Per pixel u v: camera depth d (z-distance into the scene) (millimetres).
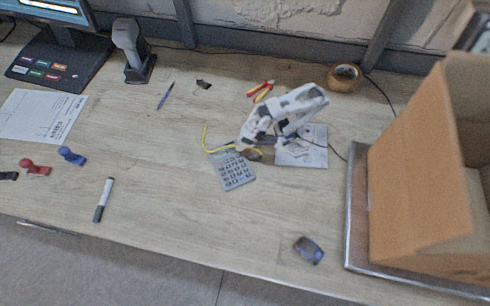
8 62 998
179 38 1021
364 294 600
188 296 1384
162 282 1419
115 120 854
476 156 626
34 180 755
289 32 906
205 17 928
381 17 787
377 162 625
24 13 887
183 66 969
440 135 378
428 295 597
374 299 595
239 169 744
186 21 902
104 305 1370
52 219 698
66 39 966
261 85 891
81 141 817
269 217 691
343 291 604
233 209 704
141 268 1455
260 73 944
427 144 412
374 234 569
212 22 940
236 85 918
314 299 1367
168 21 960
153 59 967
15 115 871
